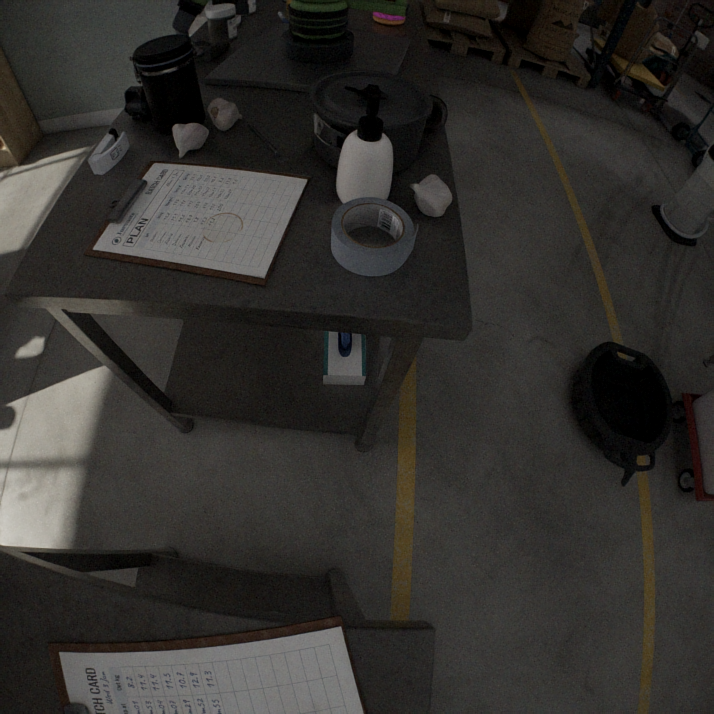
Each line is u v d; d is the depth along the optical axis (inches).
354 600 23.82
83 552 24.48
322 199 23.11
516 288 64.00
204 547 44.04
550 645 40.52
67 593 11.75
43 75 63.37
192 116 25.03
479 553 45.83
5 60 56.11
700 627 40.19
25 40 53.85
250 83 28.79
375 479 49.30
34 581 11.70
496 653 40.20
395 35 36.82
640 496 49.62
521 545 46.40
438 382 55.60
